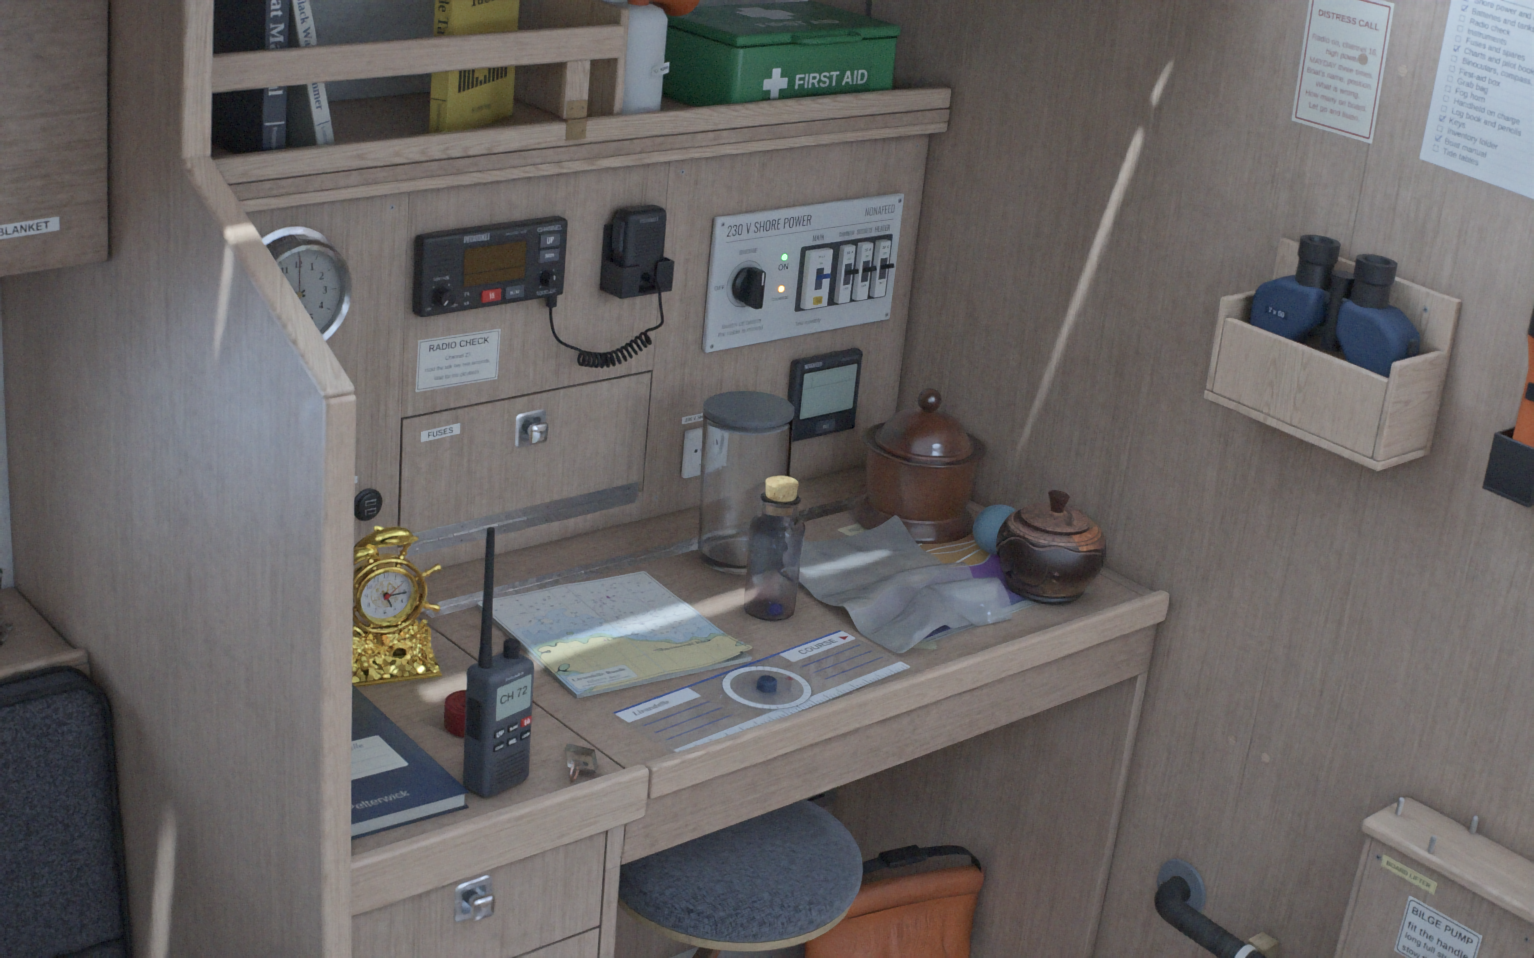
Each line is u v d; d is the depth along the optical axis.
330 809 1.673
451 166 2.146
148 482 1.825
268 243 2.064
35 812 1.950
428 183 2.135
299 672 1.662
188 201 1.662
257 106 2.036
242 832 1.813
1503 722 2.149
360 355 2.192
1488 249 2.062
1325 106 2.178
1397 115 2.113
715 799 2.084
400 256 2.181
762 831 2.515
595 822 1.943
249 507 1.676
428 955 1.901
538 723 2.065
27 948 1.988
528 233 2.254
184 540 1.788
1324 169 2.195
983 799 2.756
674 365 2.488
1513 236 2.036
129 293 1.785
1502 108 2.017
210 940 1.924
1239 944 2.422
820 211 2.539
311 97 2.062
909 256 2.684
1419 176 2.107
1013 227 2.554
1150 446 2.455
